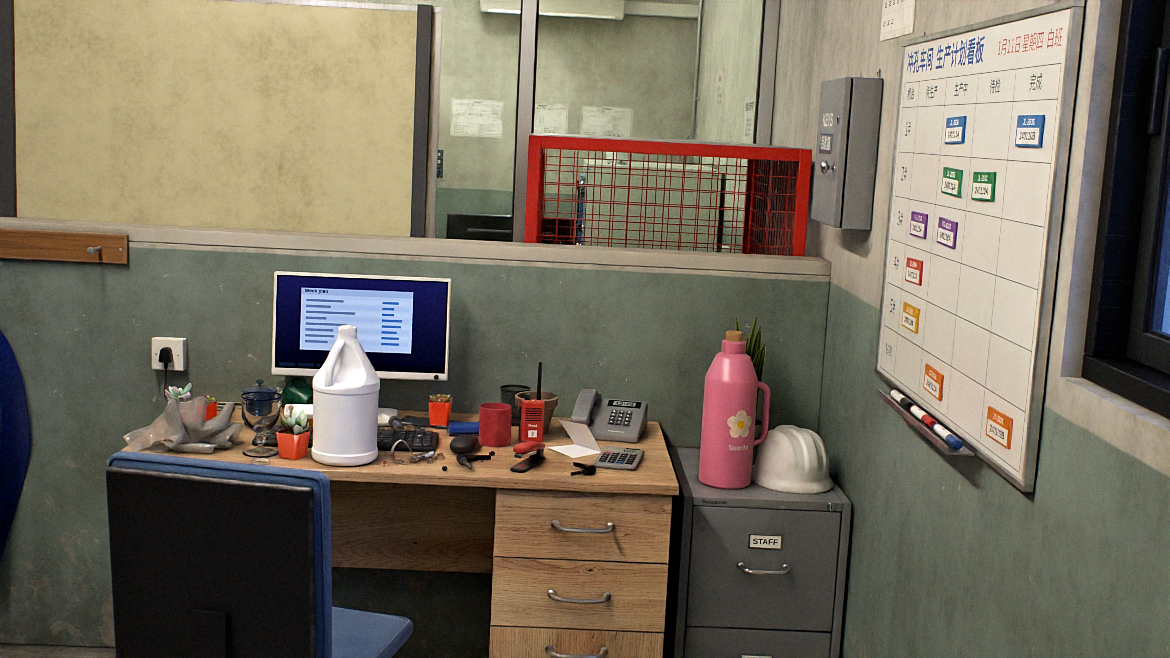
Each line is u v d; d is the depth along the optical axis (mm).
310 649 2384
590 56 7447
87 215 3684
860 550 3129
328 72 3641
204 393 3625
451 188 7540
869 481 3073
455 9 7390
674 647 3240
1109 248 1889
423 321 3463
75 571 3693
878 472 2994
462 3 7386
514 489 3025
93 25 3607
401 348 3464
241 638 2406
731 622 3232
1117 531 1730
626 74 7466
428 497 3517
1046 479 1985
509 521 3036
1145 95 1857
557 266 3595
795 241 3741
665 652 3460
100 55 3620
